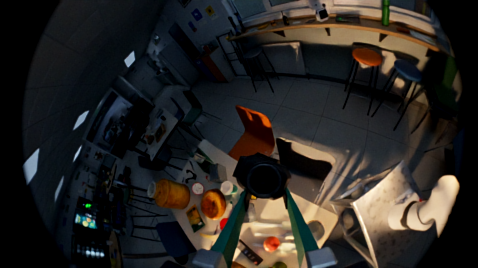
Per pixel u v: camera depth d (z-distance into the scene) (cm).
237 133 198.9
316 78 181.2
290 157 82.7
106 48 130.5
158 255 89.5
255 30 143.6
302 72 180.8
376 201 31.3
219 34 209.0
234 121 216.8
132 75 580.2
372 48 75.8
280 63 193.1
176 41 305.5
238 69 268.3
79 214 142.3
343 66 130.6
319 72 168.5
